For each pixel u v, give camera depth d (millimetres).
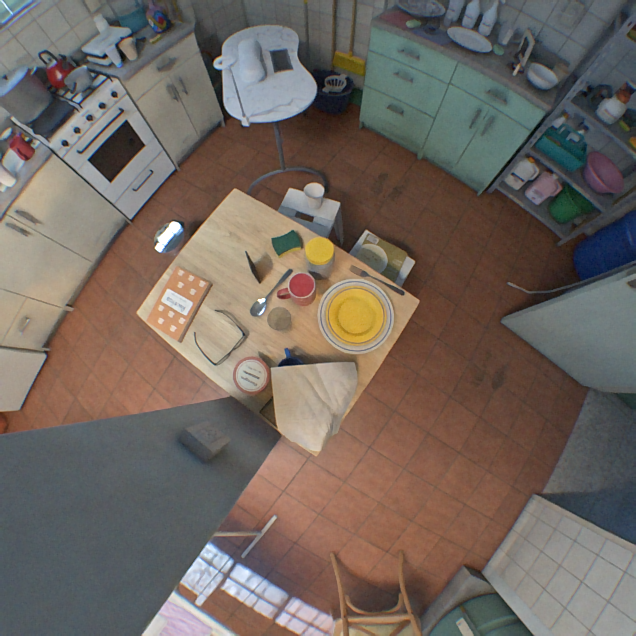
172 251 1435
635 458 1401
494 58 1006
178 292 916
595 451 1436
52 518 173
